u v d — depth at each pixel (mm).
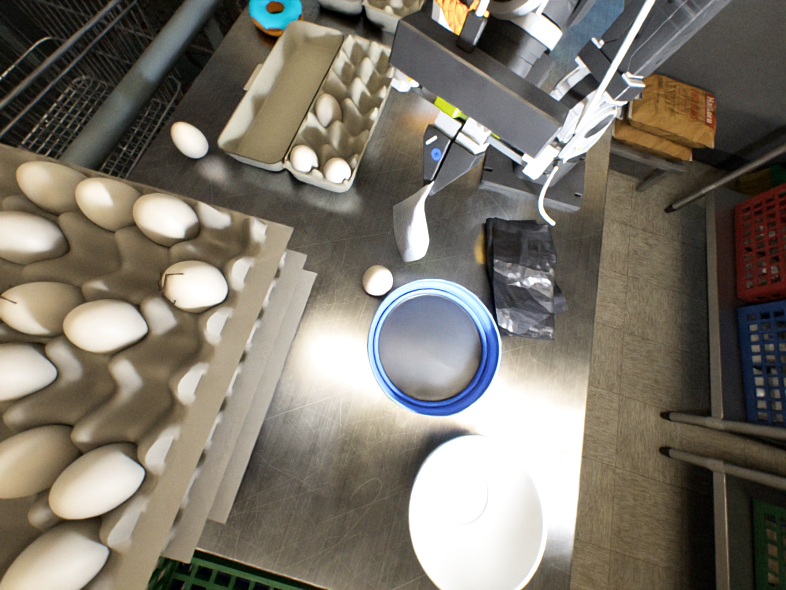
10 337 215
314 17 563
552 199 486
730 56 1287
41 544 174
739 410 1102
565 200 488
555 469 380
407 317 413
